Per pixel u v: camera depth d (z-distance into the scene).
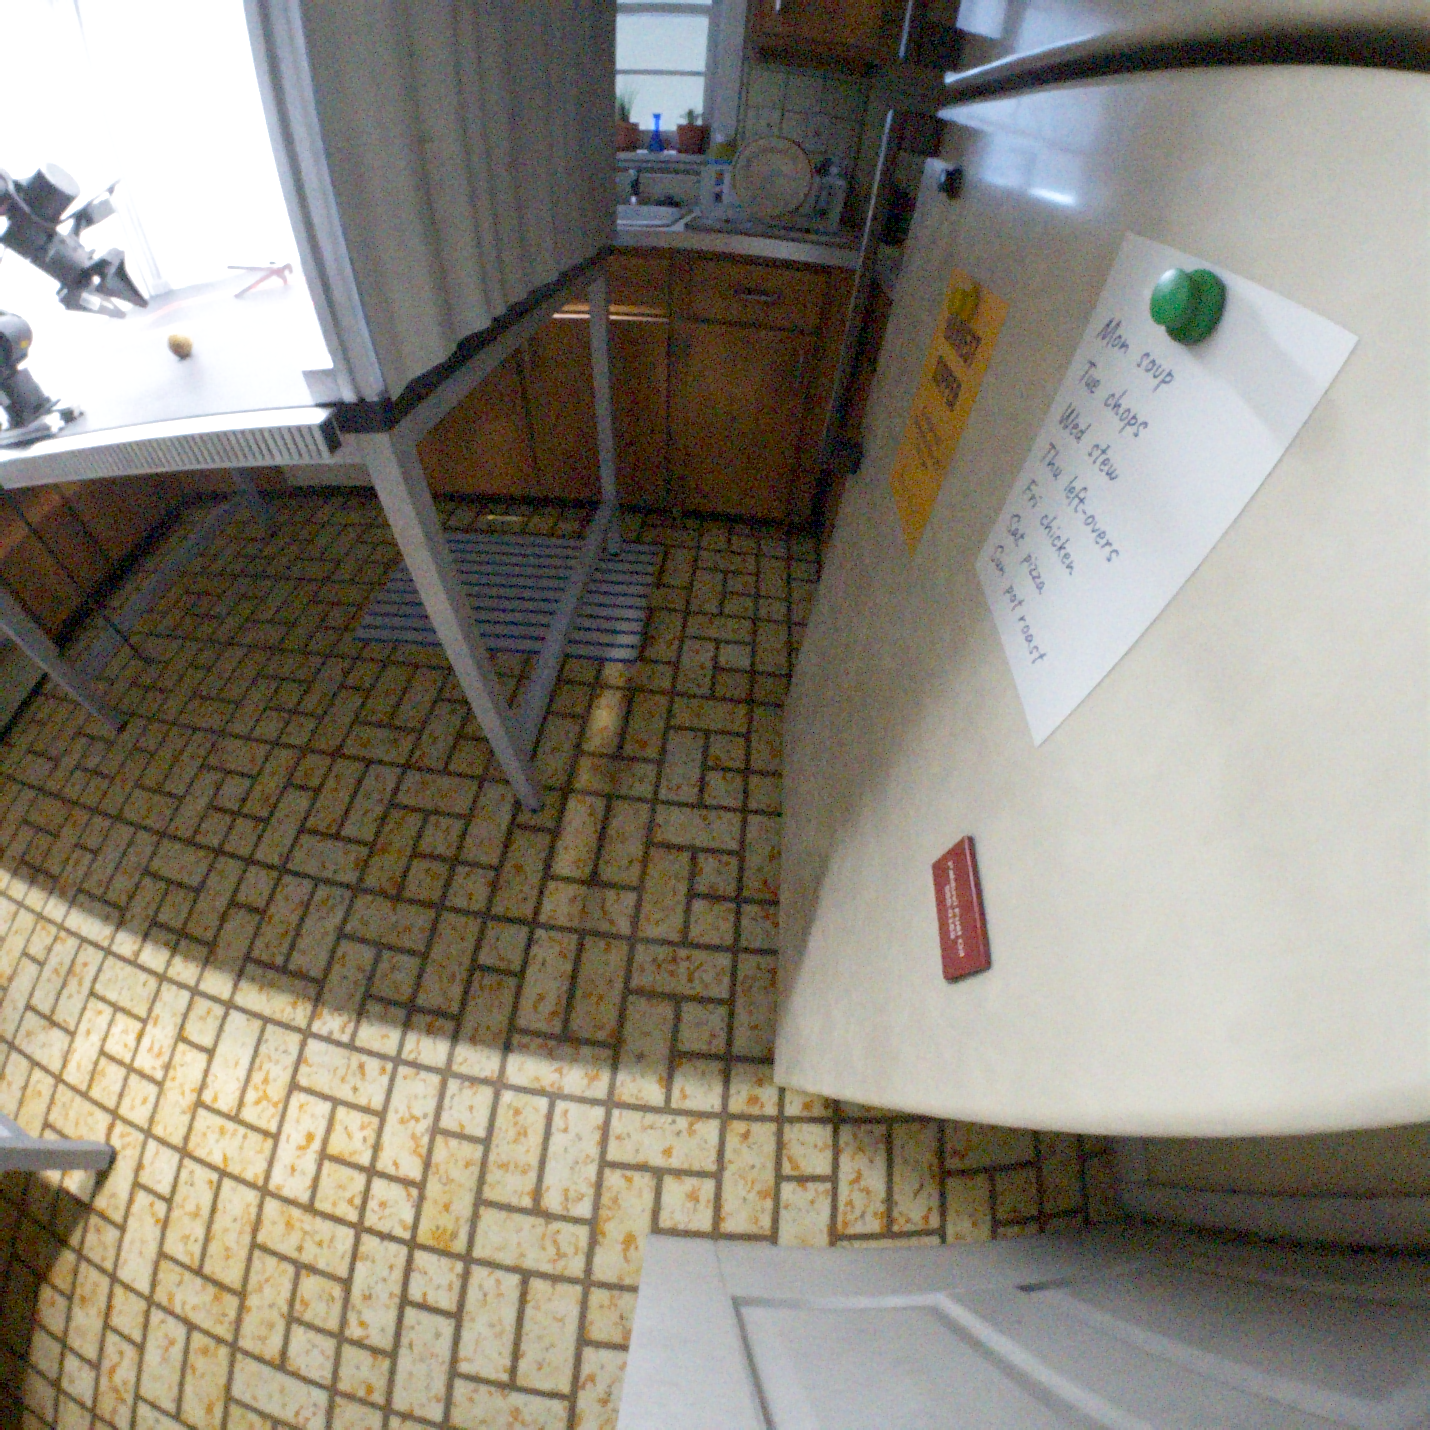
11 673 1.020
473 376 0.591
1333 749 0.096
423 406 0.501
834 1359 0.339
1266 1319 0.246
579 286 0.889
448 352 0.483
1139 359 0.171
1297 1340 0.195
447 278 0.464
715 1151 0.773
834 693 0.701
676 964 0.970
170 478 1.572
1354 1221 0.305
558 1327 0.570
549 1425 0.463
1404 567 0.078
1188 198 0.130
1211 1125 0.105
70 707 1.133
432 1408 0.448
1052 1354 0.300
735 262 1.117
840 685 0.672
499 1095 0.793
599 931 0.996
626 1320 0.589
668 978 0.953
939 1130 0.803
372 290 0.350
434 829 1.086
